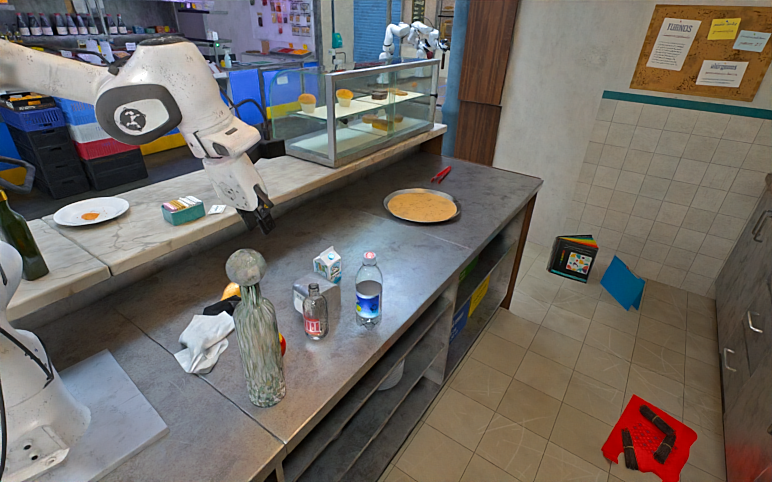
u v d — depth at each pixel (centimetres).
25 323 101.0
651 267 287.8
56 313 106.2
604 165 278.8
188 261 132.4
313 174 155.8
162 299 115.1
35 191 387.1
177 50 57.2
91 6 639.1
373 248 143.7
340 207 172.3
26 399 67.1
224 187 72.9
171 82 58.4
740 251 239.2
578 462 169.9
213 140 63.2
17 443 67.7
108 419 79.9
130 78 56.7
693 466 170.1
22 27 430.6
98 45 511.4
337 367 95.5
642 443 177.2
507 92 296.7
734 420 165.2
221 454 76.2
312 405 86.2
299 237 148.7
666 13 228.4
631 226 284.5
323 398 87.8
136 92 56.5
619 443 176.6
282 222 158.5
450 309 163.0
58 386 72.8
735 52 218.7
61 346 98.3
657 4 228.7
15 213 86.1
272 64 587.2
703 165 247.2
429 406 191.0
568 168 293.6
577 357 222.4
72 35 470.3
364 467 151.0
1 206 83.8
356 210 170.2
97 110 56.6
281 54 664.0
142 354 97.0
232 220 124.8
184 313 110.3
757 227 225.2
